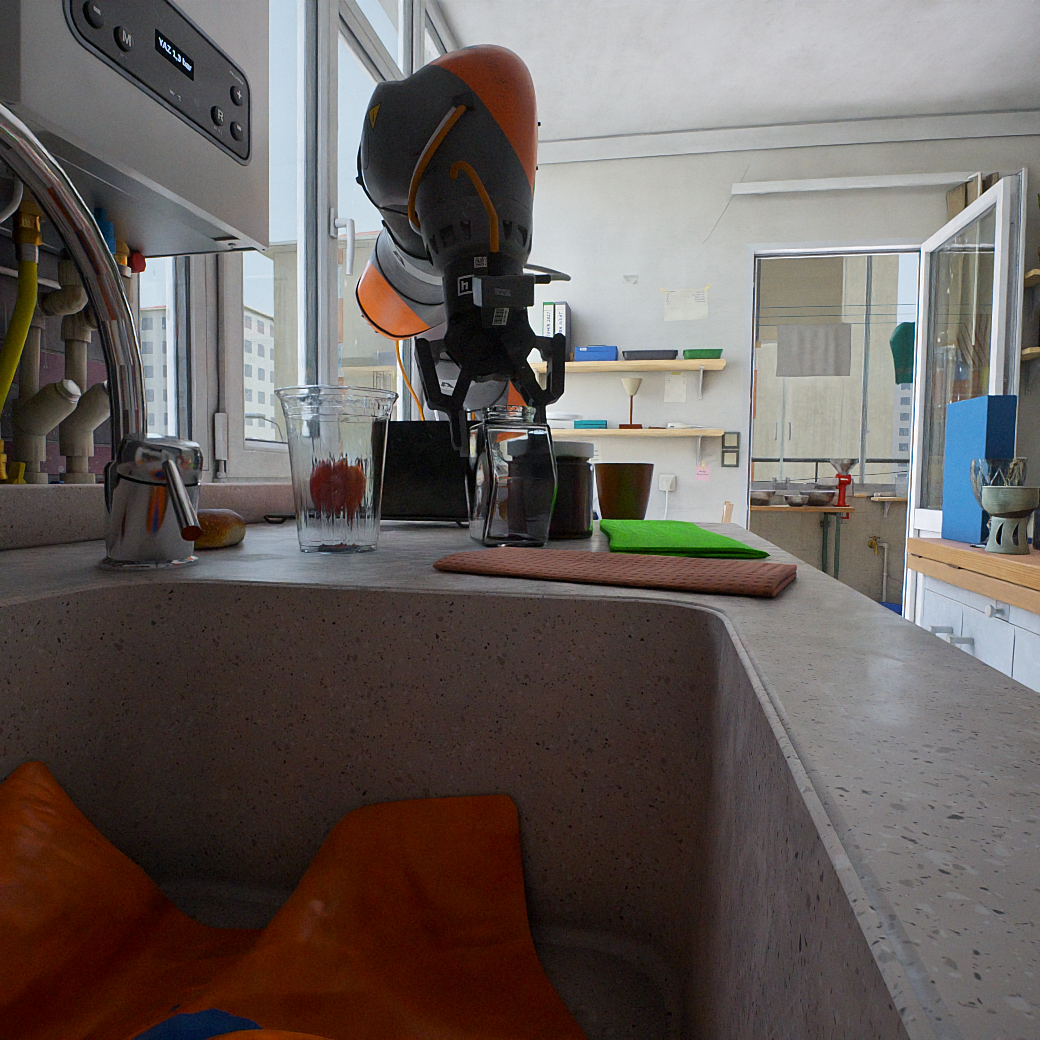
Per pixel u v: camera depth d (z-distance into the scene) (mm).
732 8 2447
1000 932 88
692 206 3427
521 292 550
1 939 257
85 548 553
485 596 359
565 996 310
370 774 371
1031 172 3134
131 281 872
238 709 385
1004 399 1343
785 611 314
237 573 419
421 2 2283
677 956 318
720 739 269
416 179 607
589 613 349
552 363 641
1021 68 2745
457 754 362
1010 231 2467
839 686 198
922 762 144
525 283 549
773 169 3345
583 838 350
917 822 117
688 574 385
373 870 332
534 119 636
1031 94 2930
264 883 383
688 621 330
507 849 350
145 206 751
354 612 372
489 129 603
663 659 338
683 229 3443
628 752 345
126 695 377
